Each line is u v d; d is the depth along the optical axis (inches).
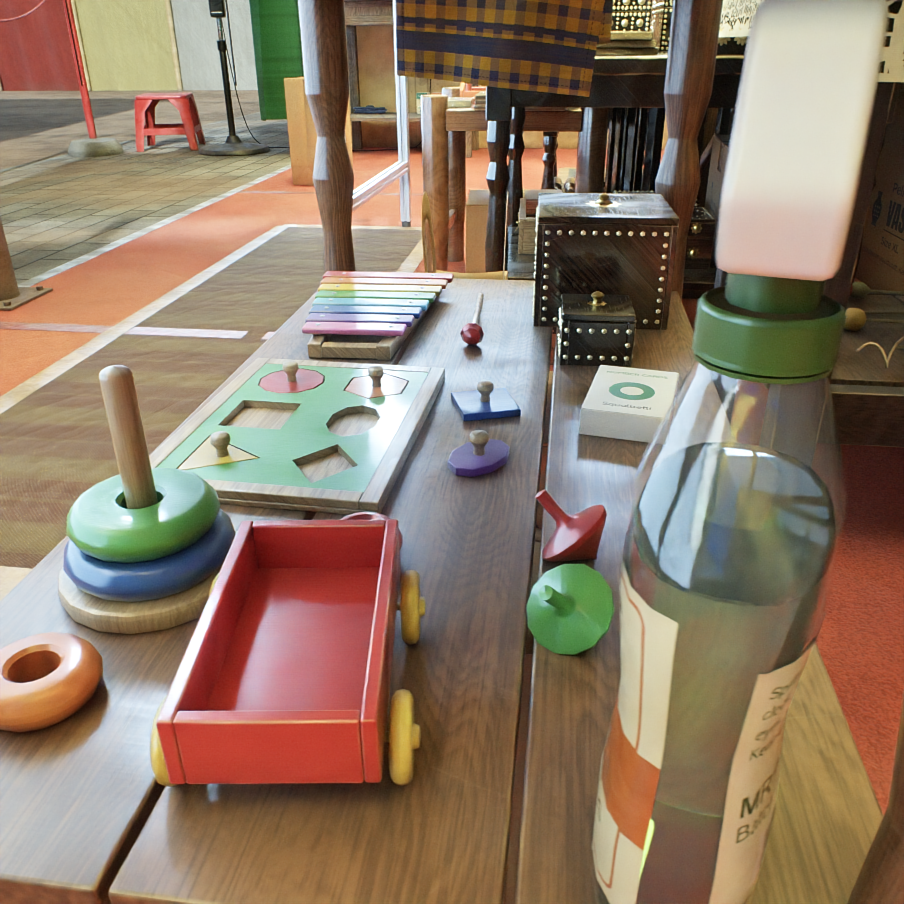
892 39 26.12
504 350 29.31
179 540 15.37
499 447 21.84
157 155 181.64
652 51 49.05
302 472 20.83
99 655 14.19
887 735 29.50
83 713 13.61
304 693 12.53
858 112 5.84
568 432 23.18
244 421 23.64
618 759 9.28
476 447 21.31
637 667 8.37
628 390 23.83
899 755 8.61
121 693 14.03
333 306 31.27
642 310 30.96
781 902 10.54
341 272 35.83
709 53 31.58
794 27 5.97
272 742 10.91
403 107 102.78
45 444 51.34
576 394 25.65
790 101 5.99
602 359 27.62
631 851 9.21
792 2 6.08
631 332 27.13
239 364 63.77
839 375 35.41
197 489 16.38
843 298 31.44
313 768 11.14
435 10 35.63
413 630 14.43
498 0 34.76
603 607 14.67
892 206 77.27
